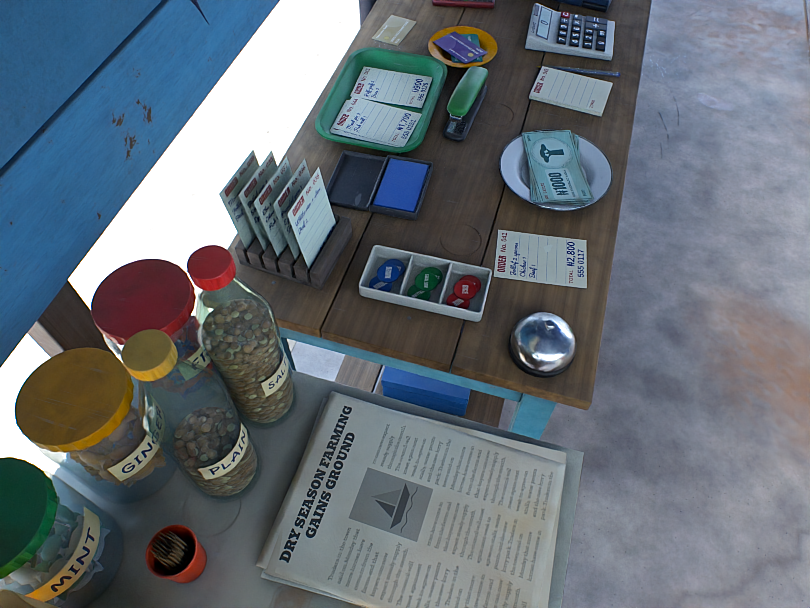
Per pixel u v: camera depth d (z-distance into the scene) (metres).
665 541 1.380
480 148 0.989
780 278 1.792
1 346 0.595
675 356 1.645
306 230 0.785
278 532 0.601
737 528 1.397
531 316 0.762
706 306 1.736
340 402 0.678
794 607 1.307
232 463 0.572
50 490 0.490
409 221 0.902
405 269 0.848
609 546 1.374
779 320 1.711
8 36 0.518
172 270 0.608
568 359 0.744
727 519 1.408
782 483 1.455
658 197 1.970
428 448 0.649
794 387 1.596
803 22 2.522
